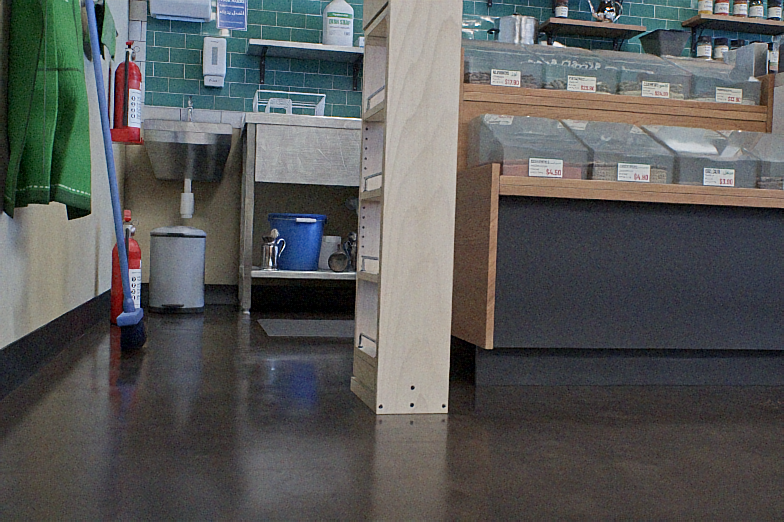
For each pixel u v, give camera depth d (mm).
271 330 3219
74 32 1885
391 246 1758
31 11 1739
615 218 2193
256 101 4023
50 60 1822
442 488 1248
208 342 2838
